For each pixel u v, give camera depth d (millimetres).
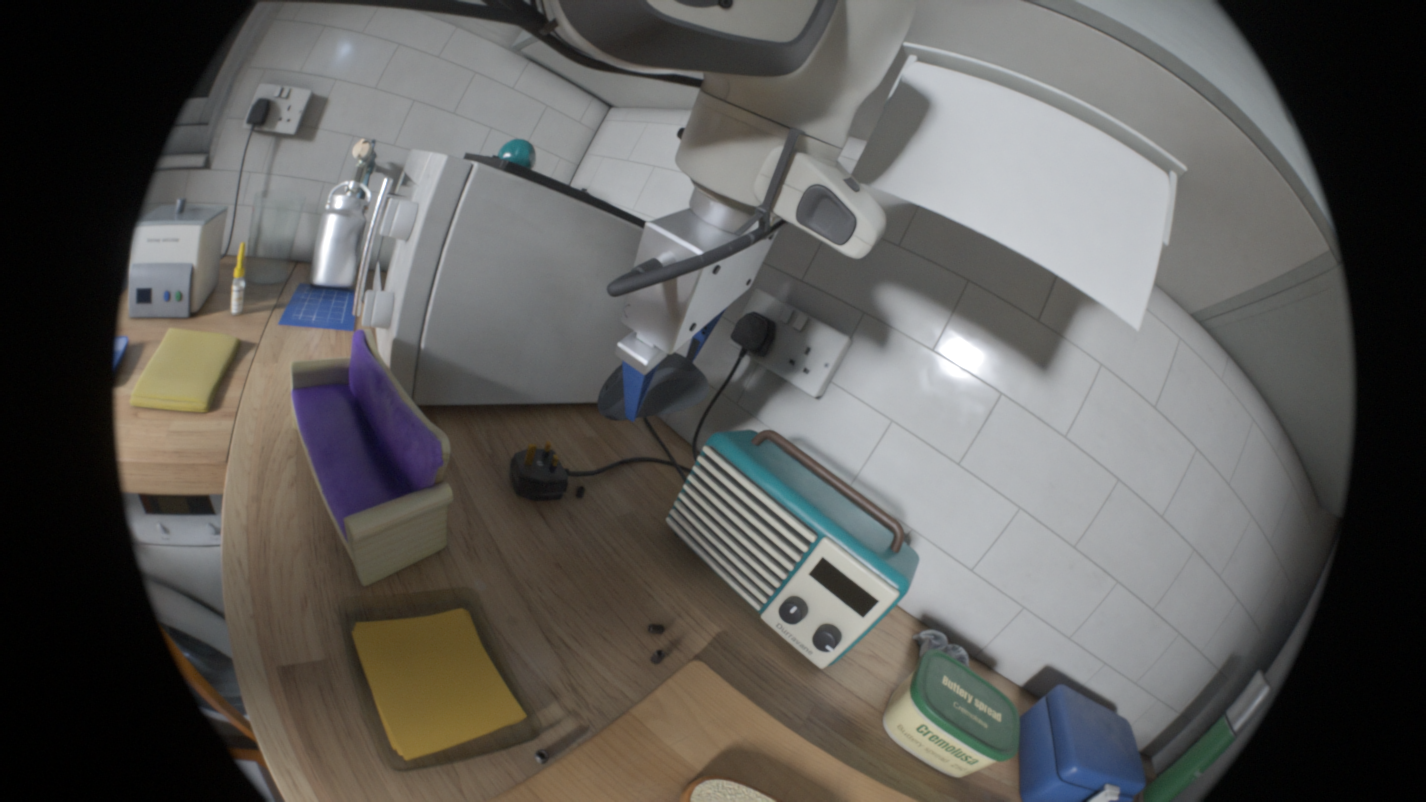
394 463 204
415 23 287
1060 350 338
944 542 407
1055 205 164
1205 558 185
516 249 330
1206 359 212
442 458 196
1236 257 101
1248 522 136
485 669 155
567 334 442
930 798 160
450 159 227
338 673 87
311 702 56
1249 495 143
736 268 243
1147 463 267
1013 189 179
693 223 202
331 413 191
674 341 225
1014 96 169
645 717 172
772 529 316
